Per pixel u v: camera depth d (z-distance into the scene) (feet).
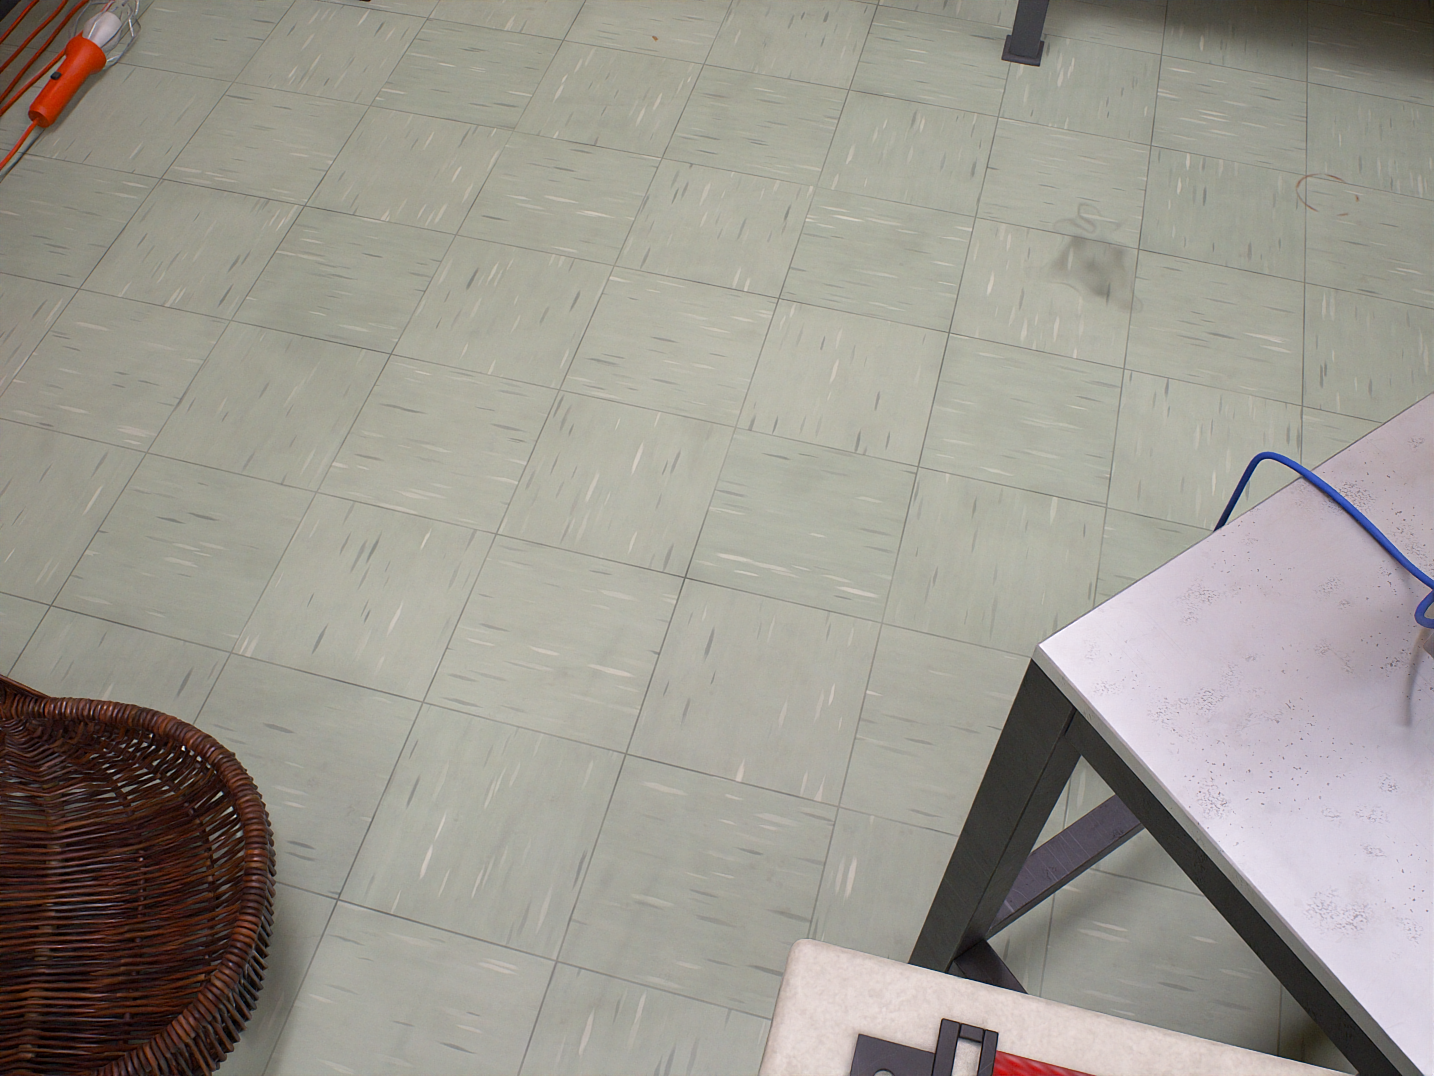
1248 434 5.570
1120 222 6.276
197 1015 3.547
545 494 5.359
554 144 6.539
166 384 5.662
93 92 6.755
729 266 6.080
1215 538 2.763
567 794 4.645
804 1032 1.842
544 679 4.895
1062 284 6.042
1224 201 6.370
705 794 4.650
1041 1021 1.852
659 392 5.660
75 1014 4.163
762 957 4.334
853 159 6.498
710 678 4.904
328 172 6.415
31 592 5.076
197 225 6.206
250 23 7.080
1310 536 2.768
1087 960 4.336
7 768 4.362
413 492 5.358
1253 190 6.418
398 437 5.513
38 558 5.163
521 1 7.197
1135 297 6.003
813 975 1.886
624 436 5.527
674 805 4.626
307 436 5.512
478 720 4.799
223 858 4.497
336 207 6.278
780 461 5.463
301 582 5.116
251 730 4.765
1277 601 2.678
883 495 5.373
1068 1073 1.809
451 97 6.736
